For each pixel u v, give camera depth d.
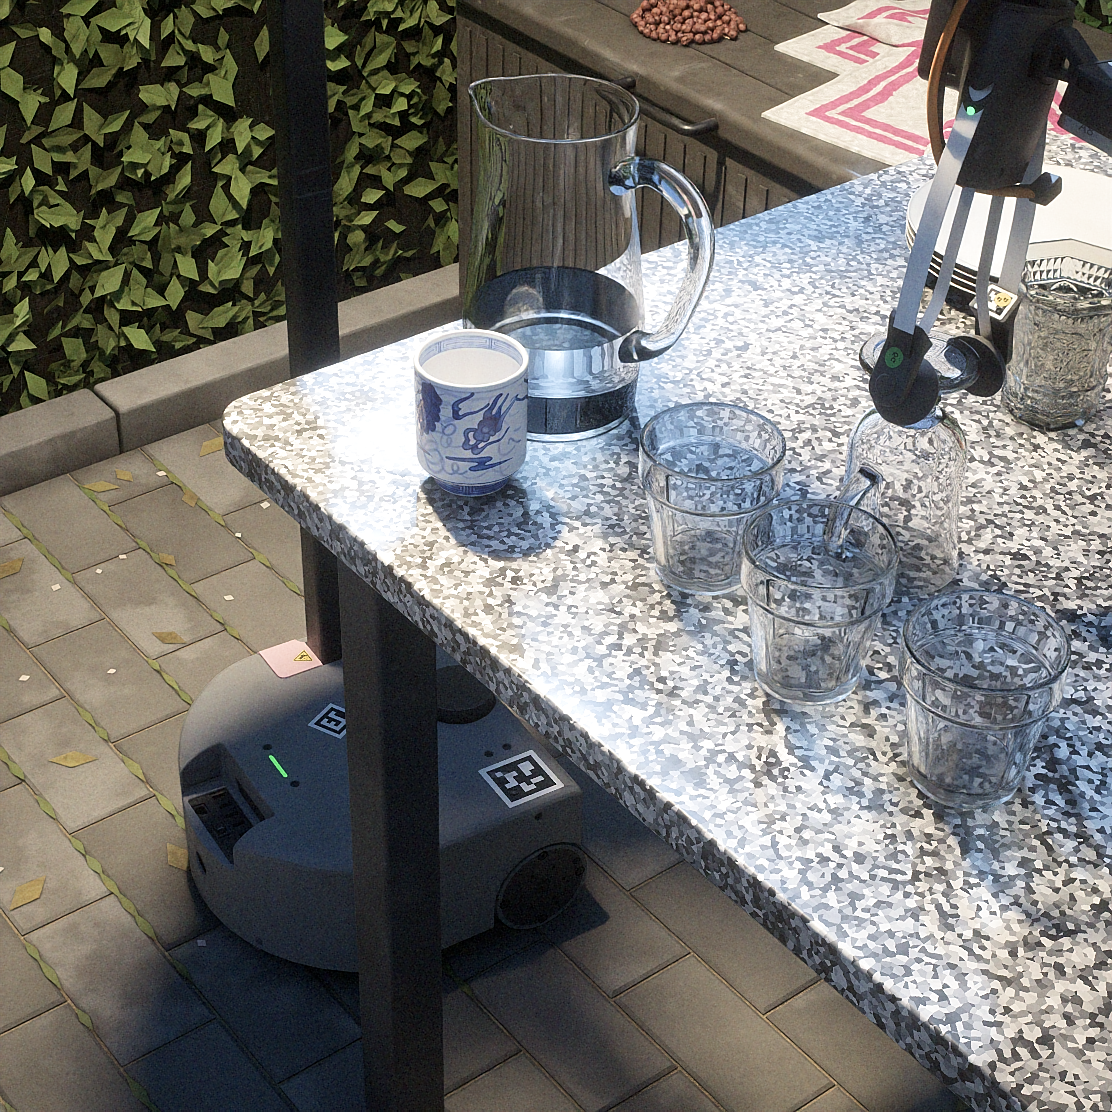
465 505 1.297
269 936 1.946
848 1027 1.934
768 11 2.467
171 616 2.417
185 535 2.548
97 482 2.635
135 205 2.674
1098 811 1.082
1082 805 1.085
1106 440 1.372
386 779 1.500
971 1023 0.964
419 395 1.268
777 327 1.485
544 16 2.444
